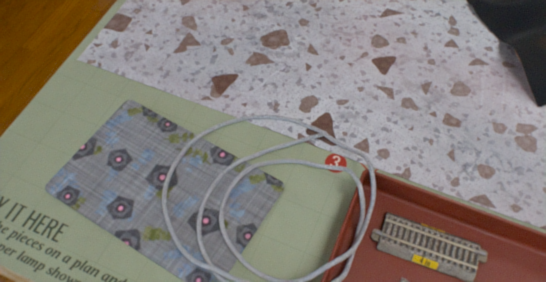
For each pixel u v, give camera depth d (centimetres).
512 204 57.8
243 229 55.9
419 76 67.9
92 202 57.7
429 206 56.6
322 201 58.1
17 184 59.2
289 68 68.6
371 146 61.9
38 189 58.9
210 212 57.0
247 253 54.7
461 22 73.4
